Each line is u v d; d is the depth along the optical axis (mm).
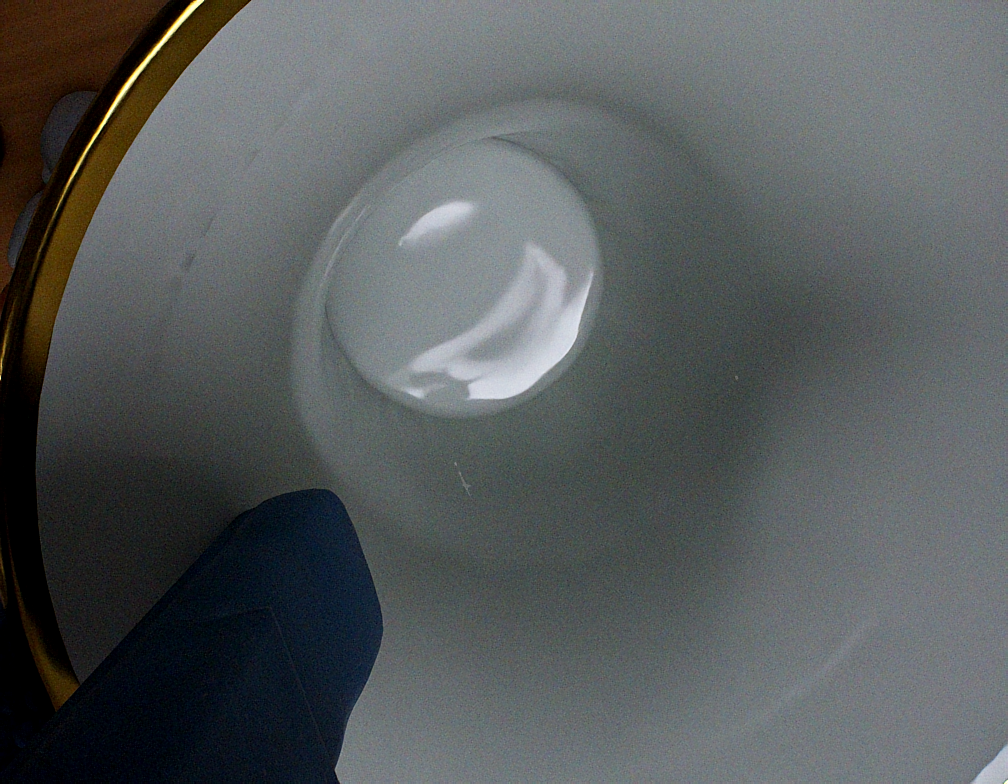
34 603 102
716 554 174
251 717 74
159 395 108
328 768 87
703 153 156
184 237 102
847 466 160
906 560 149
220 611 88
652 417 216
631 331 241
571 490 214
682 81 130
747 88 129
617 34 117
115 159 93
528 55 117
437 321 260
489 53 112
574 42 117
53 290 95
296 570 106
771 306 176
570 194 256
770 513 171
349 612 117
